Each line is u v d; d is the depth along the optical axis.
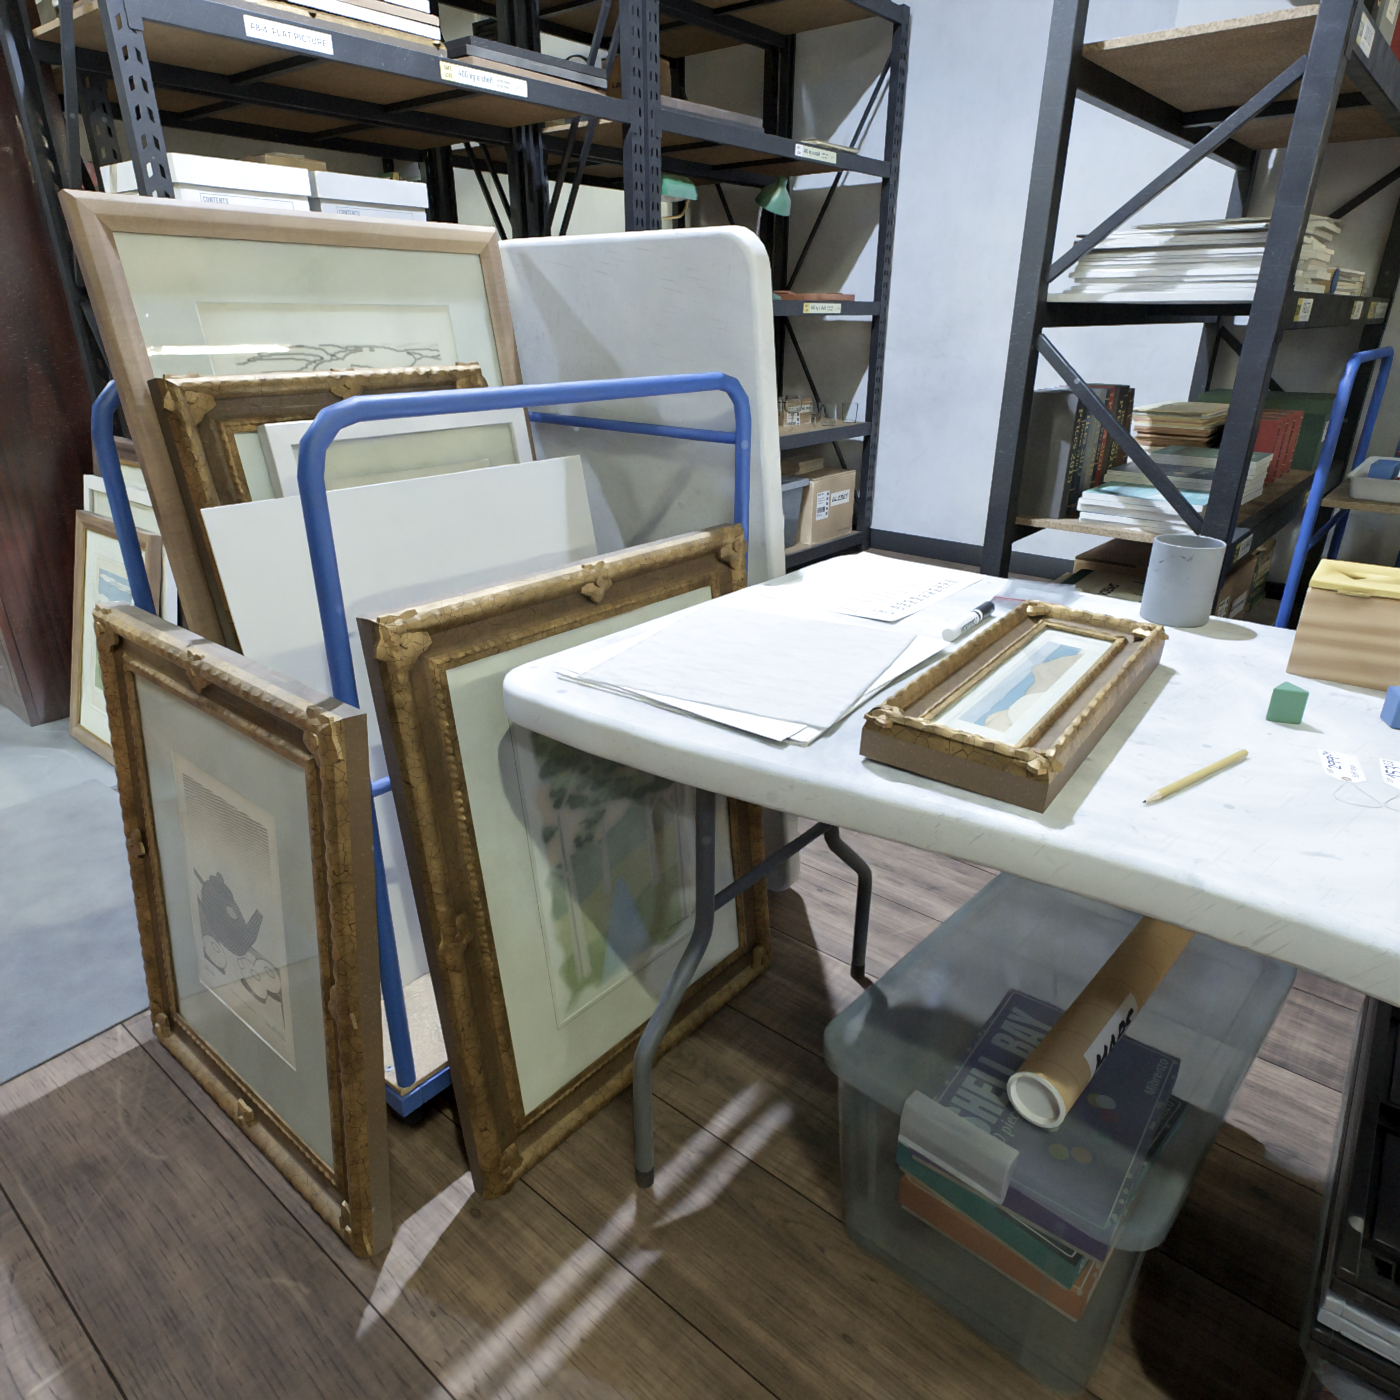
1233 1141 1.345
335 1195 1.206
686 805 1.450
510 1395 1.027
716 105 4.525
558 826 1.246
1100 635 1.026
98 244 1.132
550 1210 1.235
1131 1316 1.111
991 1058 1.279
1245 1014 1.588
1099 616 1.049
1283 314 1.862
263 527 1.187
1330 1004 1.613
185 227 1.205
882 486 4.568
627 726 0.877
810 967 1.693
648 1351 1.070
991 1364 1.059
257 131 3.173
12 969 1.672
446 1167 1.296
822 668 0.992
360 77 2.504
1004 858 0.717
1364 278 3.028
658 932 1.445
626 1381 1.040
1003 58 3.674
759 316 1.336
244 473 1.250
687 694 0.926
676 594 1.345
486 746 1.131
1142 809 0.733
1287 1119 1.383
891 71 3.856
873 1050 1.504
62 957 1.703
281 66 2.346
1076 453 2.330
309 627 1.241
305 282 1.335
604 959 1.358
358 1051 1.069
